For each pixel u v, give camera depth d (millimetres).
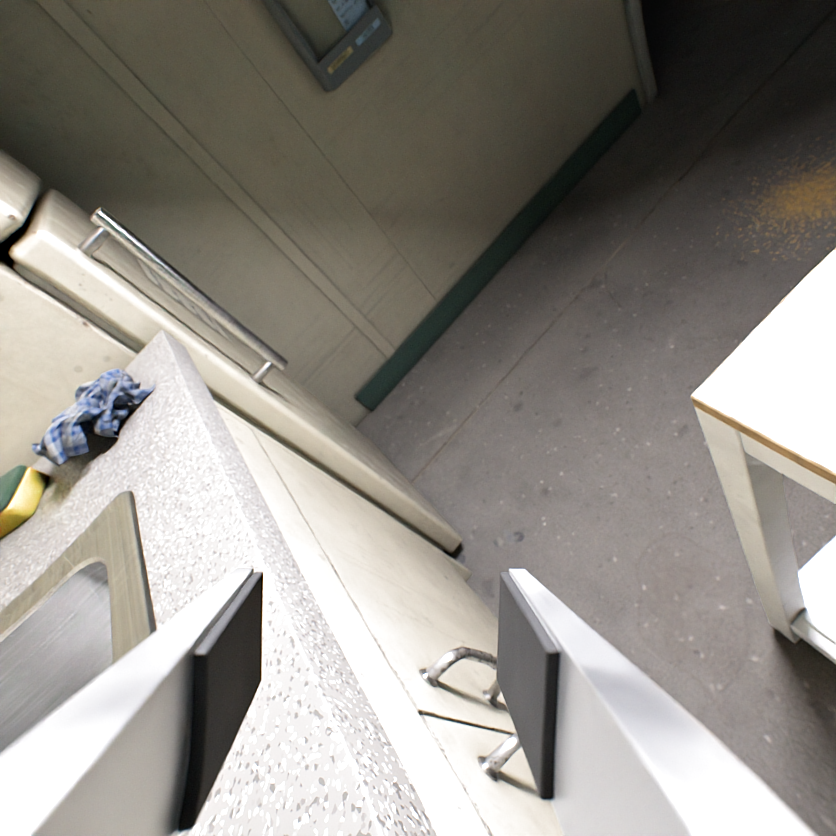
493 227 1818
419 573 822
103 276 657
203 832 238
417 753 347
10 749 52
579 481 1249
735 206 1457
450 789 340
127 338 709
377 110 1446
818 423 340
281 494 617
